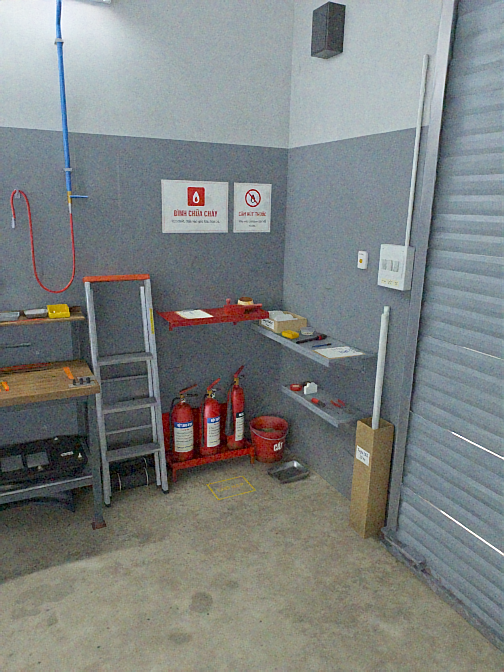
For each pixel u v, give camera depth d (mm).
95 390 2456
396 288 2367
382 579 2337
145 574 2336
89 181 2721
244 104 2998
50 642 1966
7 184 2553
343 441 2952
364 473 2557
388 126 2384
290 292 3333
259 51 2962
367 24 2446
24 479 2505
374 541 2601
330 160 2811
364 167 2563
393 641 2005
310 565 2418
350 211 2696
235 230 3160
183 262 3064
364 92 2510
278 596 2222
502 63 1810
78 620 2072
